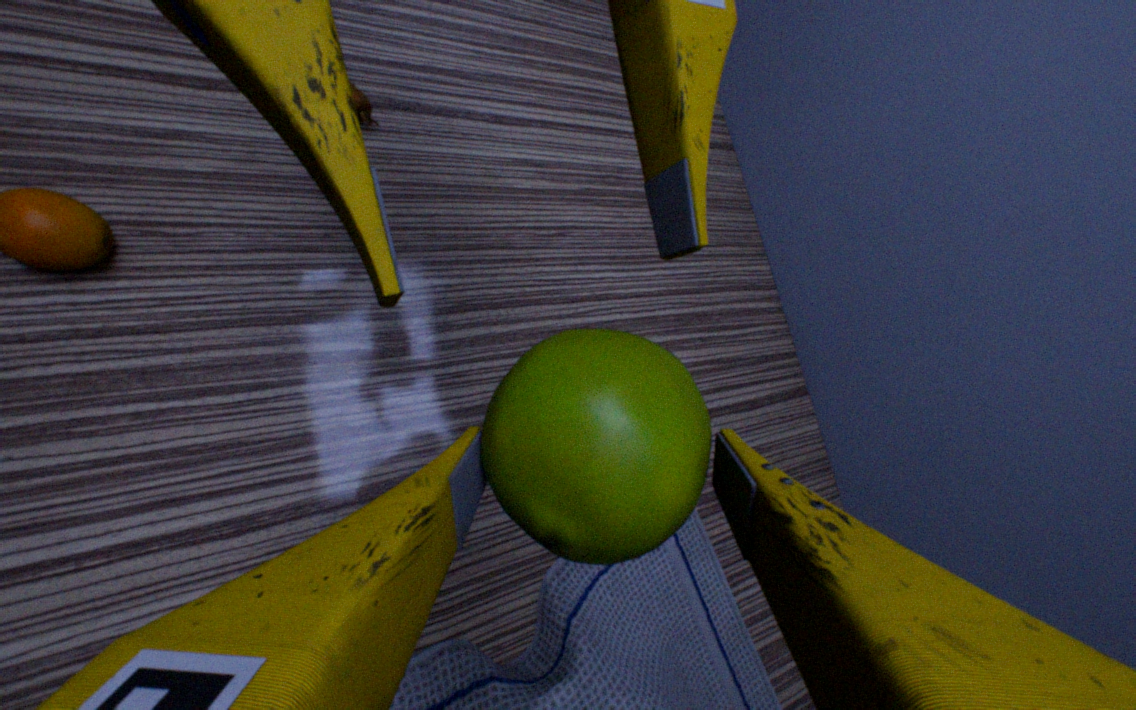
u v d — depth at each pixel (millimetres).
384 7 537
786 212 670
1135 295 374
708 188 695
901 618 55
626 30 140
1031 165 422
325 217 447
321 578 66
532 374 106
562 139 599
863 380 592
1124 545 396
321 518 382
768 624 539
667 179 138
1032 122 418
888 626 55
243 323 395
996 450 471
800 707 528
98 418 340
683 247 138
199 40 88
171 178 401
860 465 610
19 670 294
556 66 629
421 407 439
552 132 595
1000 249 450
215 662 52
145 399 355
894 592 60
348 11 516
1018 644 51
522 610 429
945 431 512
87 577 317
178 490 349
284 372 398
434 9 567
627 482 92
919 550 553
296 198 440
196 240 396
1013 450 459
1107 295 388
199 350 377
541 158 577
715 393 596
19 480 315
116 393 348
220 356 382
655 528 97
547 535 99
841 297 607
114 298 363
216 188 413
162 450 351
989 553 487
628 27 139
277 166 440
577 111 623
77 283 355
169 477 349
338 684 55
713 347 616
